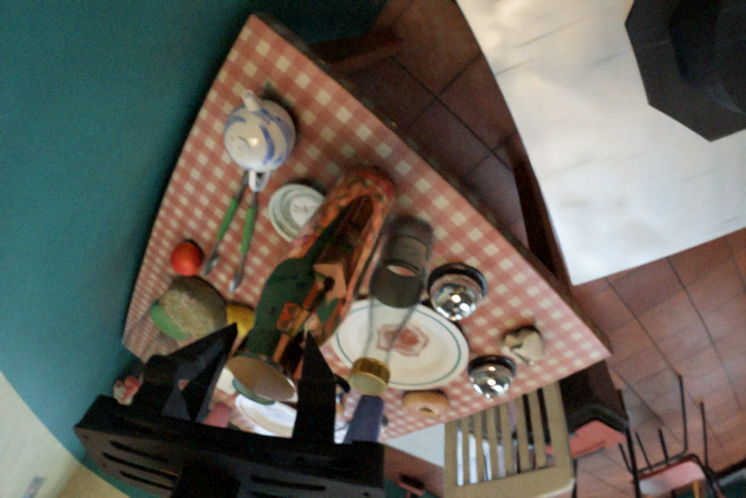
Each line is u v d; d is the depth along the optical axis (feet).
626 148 1.051
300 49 1.179
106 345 2.691
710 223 1.095
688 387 4.983
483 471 2.942
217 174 1.554
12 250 0.817
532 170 3.585
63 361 1.811
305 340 0.714
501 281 1.543
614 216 1.198
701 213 1.087
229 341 0.720
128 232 1.739
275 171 1.478
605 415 3.504
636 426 5.893
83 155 0.940
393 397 2.271
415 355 1.940
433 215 1.434
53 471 3.016
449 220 1.430
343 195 1.152
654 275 3.973
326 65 1.237
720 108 0.846
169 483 0.436
